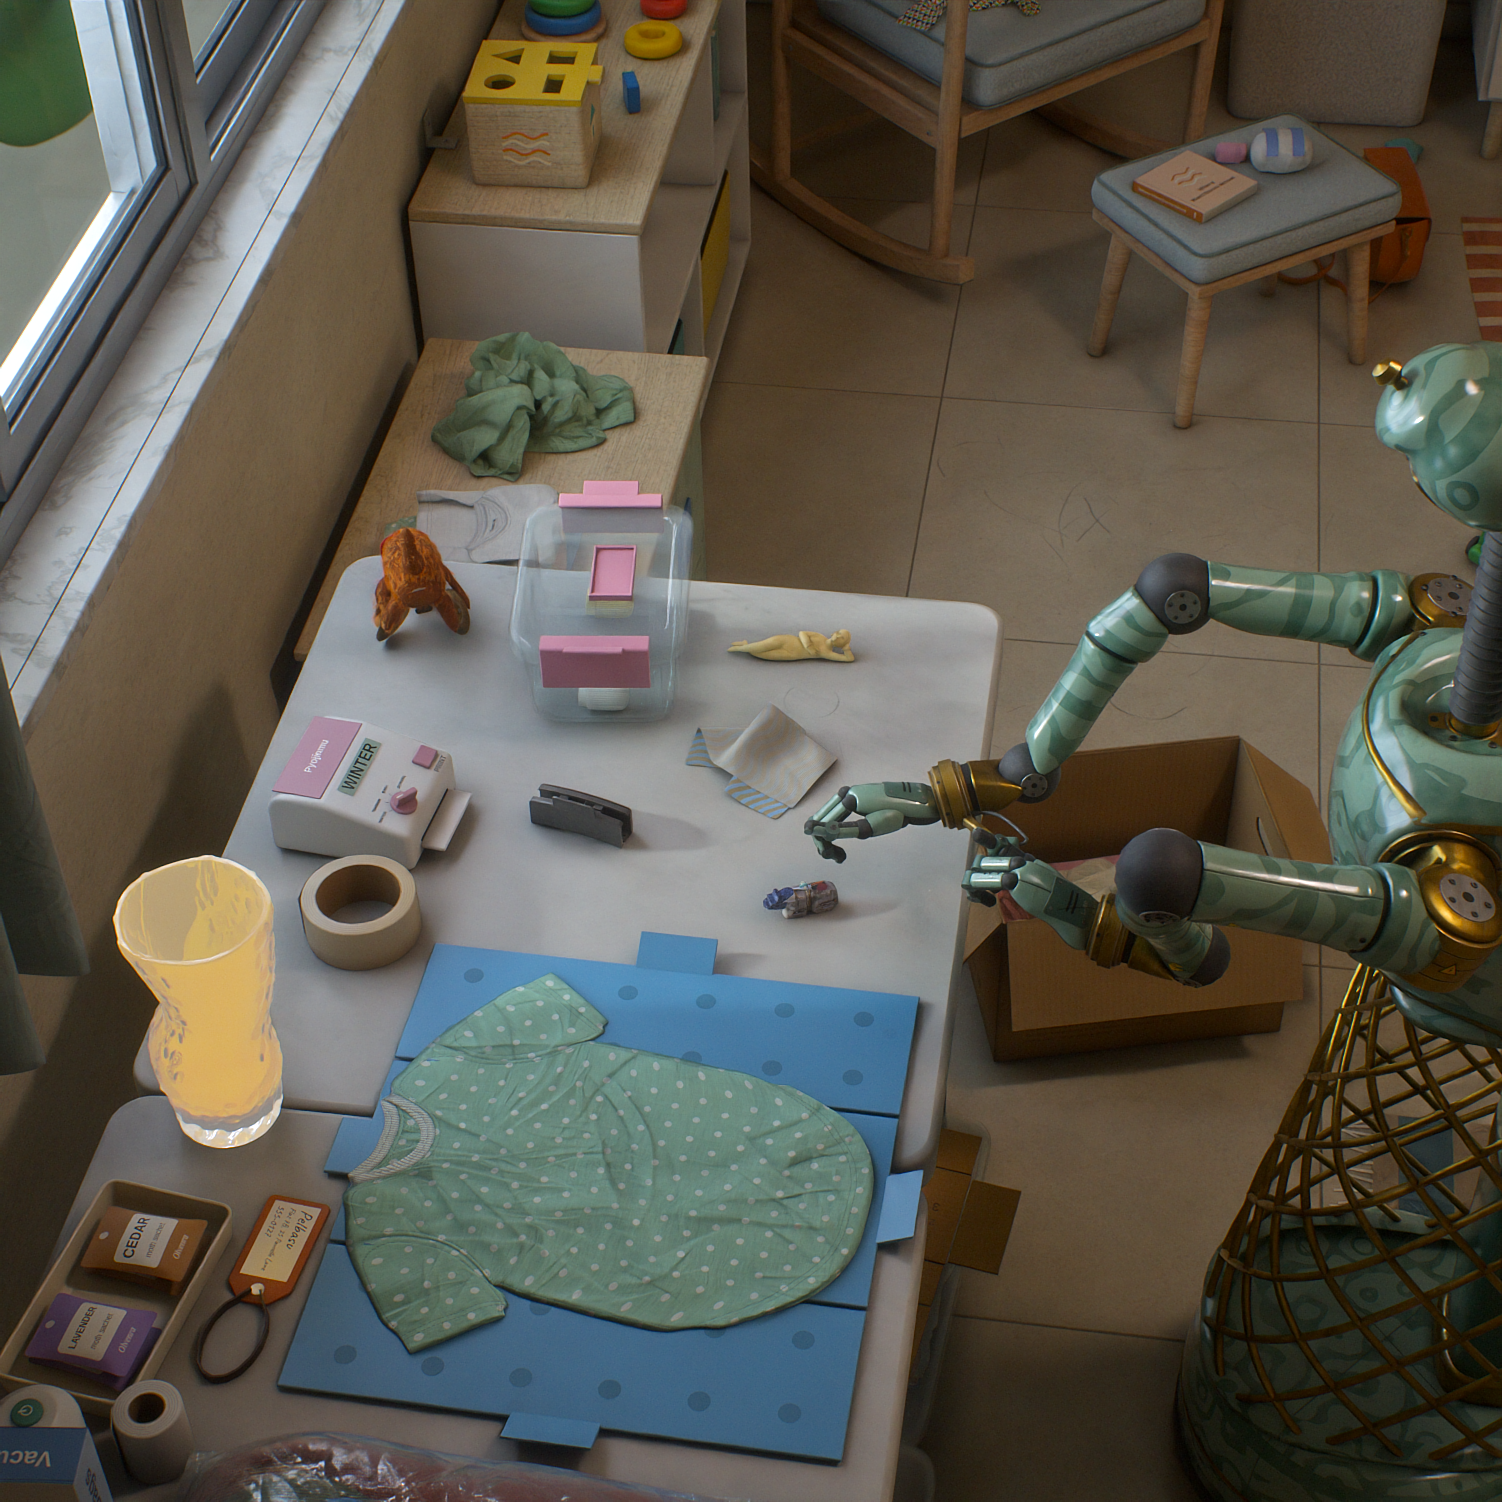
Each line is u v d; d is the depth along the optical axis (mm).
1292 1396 2631
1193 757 3354
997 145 4918
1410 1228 2843
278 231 3023
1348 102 4911
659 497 2707
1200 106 4627
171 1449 1995
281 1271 2154
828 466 4200
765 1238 2160
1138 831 3435
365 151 3411
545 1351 2089
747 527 4089
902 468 4192
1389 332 4442
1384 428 1969
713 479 4181
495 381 3439
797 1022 2336
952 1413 2916
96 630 2645
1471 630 2104
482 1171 2217
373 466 3437
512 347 3499
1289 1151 2569
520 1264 2147
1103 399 4318
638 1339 2095
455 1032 2333
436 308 3681
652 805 2553
